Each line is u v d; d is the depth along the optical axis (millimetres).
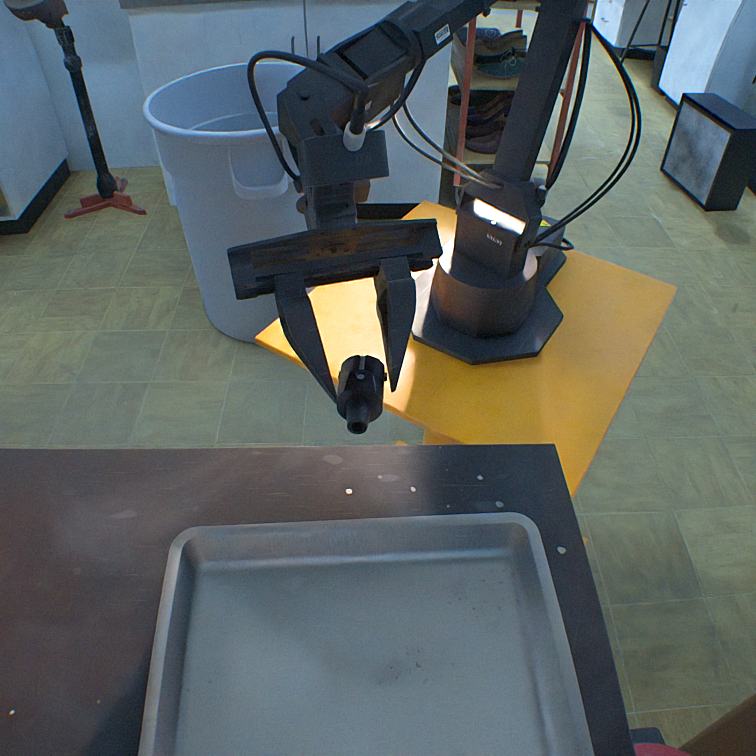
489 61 2252
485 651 403
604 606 1289
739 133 2246
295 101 404
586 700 381
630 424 1660
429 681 389
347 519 479
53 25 1900
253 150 1392
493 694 382
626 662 1199
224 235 1580
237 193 1429
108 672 390
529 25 4652
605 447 1602
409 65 450
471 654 401
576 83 3633
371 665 396
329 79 416
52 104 2469
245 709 374
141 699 378
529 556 422
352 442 1605
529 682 388
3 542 457
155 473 509
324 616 419
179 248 2261
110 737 359
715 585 1315
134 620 418
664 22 3713
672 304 2046
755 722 779
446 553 452
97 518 477
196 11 1772
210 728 364
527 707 376
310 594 431
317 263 401
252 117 1804
